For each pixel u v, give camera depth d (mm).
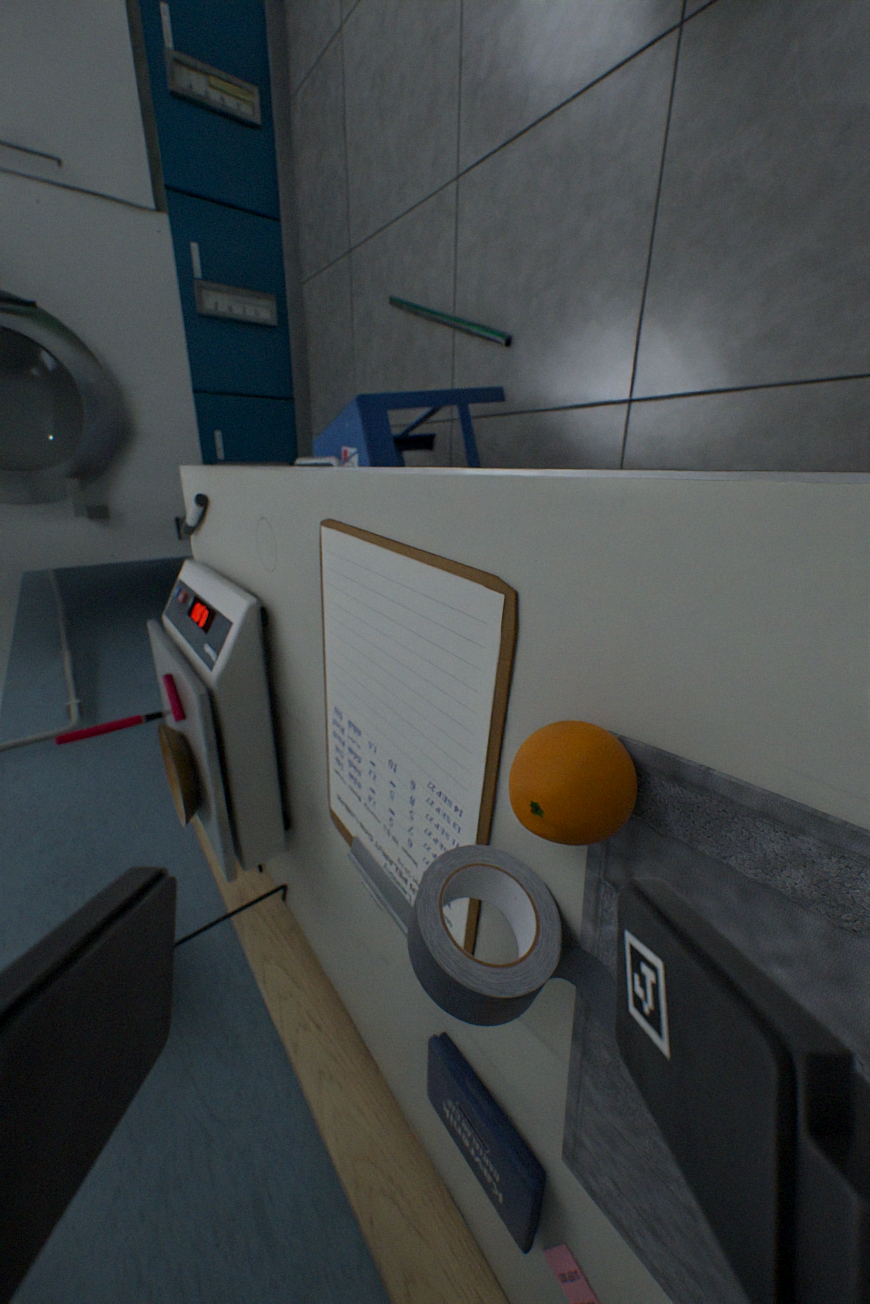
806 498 142
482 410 1392
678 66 862
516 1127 344
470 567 263
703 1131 61
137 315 1806
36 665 1729
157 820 979
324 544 399
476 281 1319
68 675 1552
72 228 1641
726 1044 57
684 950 67
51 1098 56
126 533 1975
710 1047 60
